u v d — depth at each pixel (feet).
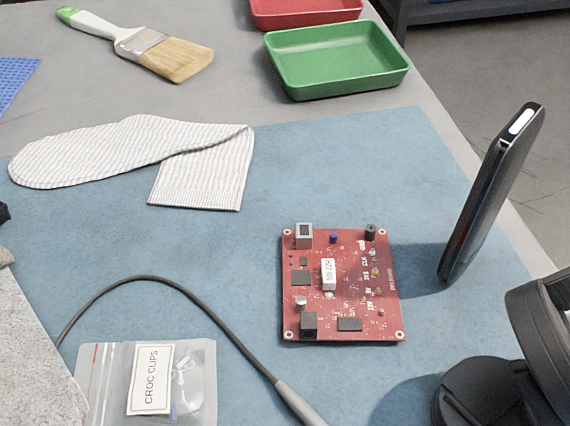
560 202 5.390
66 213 1.594
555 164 5.759
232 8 2.426
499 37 7.474
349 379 1.244
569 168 5.717
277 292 1.405
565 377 0.893
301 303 1.307
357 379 1.244
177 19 2.363
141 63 2.111
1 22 2.355
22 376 1.233
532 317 0.940
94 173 1.686
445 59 7.117
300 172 1.704
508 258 1.474
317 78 2.035
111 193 1.648
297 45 2.162
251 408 1.201
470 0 7.328
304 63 2.103
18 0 6.856
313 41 2.173
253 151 1.772
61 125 1.879
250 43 2.228
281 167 1.720
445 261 1.332
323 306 1.345
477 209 1.191
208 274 1.444
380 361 1.274
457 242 1.276
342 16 2.261
